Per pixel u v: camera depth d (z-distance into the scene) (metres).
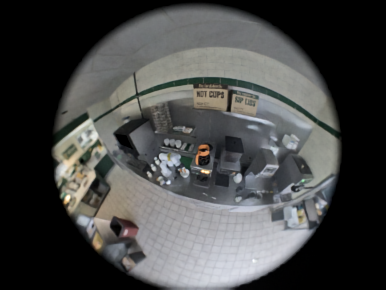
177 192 1.085
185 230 1.121
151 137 1.436
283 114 0.599
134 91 0.986
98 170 1.395
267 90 0.538
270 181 1.014
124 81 0.822
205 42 0.316
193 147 1.304
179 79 0.784
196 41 0.302
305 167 0.430
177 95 0.946
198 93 0.650
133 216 1.152
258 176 1.128
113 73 0.346
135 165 1.443
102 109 1.077
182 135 1.023
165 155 0.933
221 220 1.274
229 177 1.241
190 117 1.125
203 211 1.499
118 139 1.109
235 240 0.785
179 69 0.685
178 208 1.560
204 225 1.218
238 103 0.602
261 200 0.810
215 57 0.496
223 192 1.052
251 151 1.171
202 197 1.020
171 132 1.101
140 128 1.127
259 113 0.762
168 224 1.207
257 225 0.917
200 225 1.223
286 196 0.664
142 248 0.505
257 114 0.704
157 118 0.984
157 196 1.767
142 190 1.843
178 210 1.519
